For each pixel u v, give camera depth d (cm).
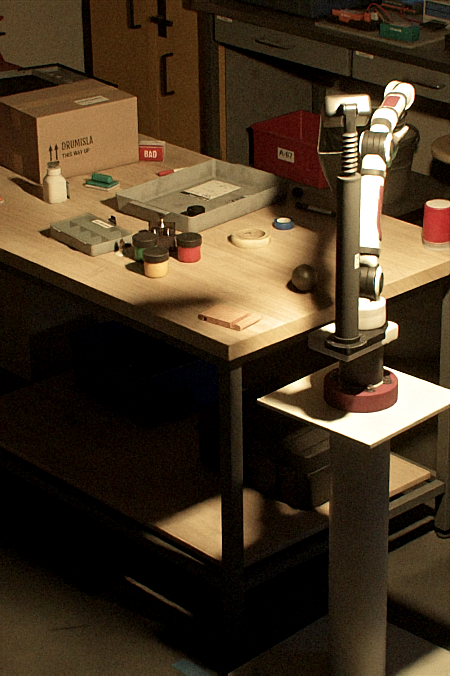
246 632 481.9
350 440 414.5
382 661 457.3
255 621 486.5
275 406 428.7
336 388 426.3
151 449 532.4
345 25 679.1
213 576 473.2
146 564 513.5
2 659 472.7
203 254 489.8
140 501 504.7
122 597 498.2
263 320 449.4
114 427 545.6
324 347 418.3
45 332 577.1
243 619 473.6
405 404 428.6
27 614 491.5
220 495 507.0
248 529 490.0
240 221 512.0
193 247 482.1
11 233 506.0
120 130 551.5
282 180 527.4
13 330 578.5
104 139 549.2
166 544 487.6
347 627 450.3
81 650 475.7
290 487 498.4
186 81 764.0
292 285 469.3
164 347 579.0
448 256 485.6
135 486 512.5
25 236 503.8
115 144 552.1
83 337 568.8
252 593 499.0
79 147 545.0
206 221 504.5
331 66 682.2
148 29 771.6
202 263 484.0
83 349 560.2
